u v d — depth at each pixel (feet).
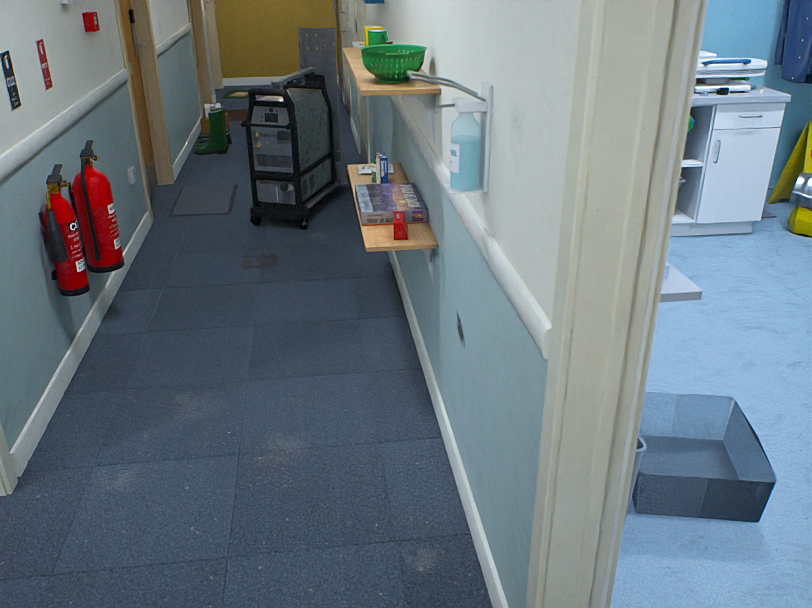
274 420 9.275
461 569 7.052
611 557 5.053
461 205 6.909
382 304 12.260
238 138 22.859
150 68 17.266
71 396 9.785
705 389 9.887
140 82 17.170
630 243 3.992
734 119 13.932
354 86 21.961
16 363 8.488
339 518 7.685
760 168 14.439
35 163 9.448
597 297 4.160
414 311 11.232
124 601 6.721
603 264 4.074
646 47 3.592
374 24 14.749
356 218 16.125
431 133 8.691
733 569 7.040
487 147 5.887
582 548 4.950
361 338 11.203
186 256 14.185
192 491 8.073
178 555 7.226
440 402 9.039
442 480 8.225
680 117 3.764
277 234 15.249
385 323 11.644
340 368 10.410
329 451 8.703
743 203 14.719
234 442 8.867
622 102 3.694
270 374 10.271
